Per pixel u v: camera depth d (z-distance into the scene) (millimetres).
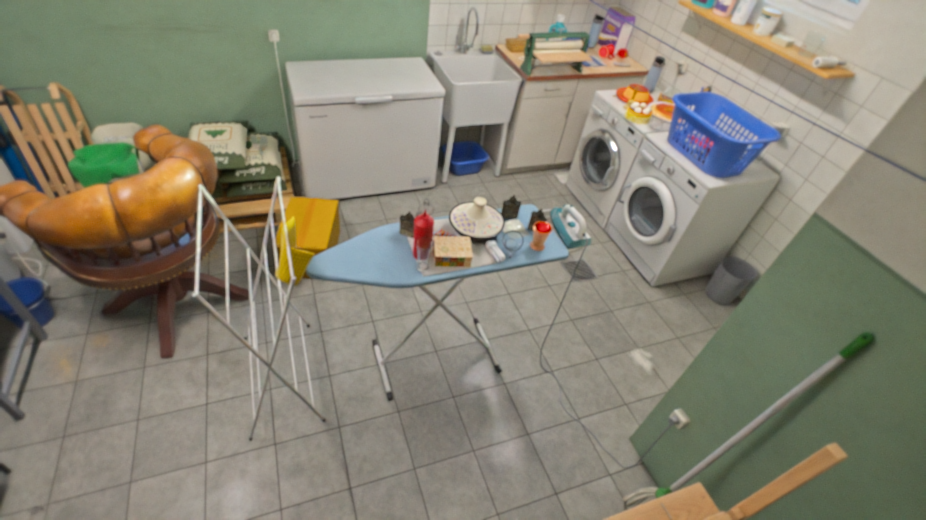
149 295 2616
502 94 3446
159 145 2351
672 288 3260
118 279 2150
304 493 2086
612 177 3375
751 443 1726
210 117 3445
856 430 1376
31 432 2155
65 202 1820
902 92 2243
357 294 2938
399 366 2598
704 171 2748
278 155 3539
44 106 2807
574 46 3396
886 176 1209
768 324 1586
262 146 3306
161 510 1983
